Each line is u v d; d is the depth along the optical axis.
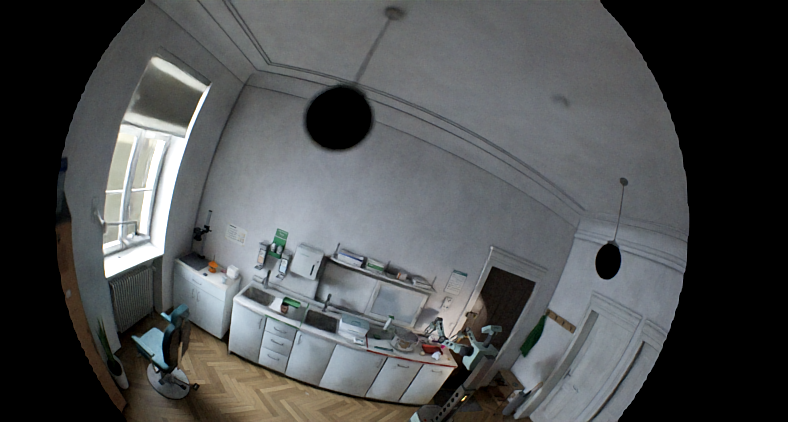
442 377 2.583
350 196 2.890
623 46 0.220
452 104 1.964
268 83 2.634
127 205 1.517
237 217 2.830
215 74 1.918
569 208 2.960
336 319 2.856
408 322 3.096
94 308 0.756
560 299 3.034
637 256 1.615
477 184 2.964
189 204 2.513
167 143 1.950
